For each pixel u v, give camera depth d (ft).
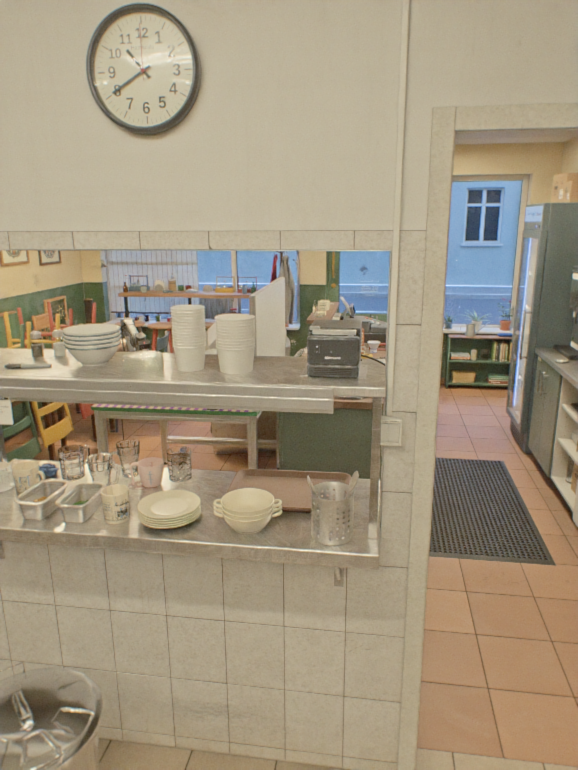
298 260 22.313
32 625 6.852
